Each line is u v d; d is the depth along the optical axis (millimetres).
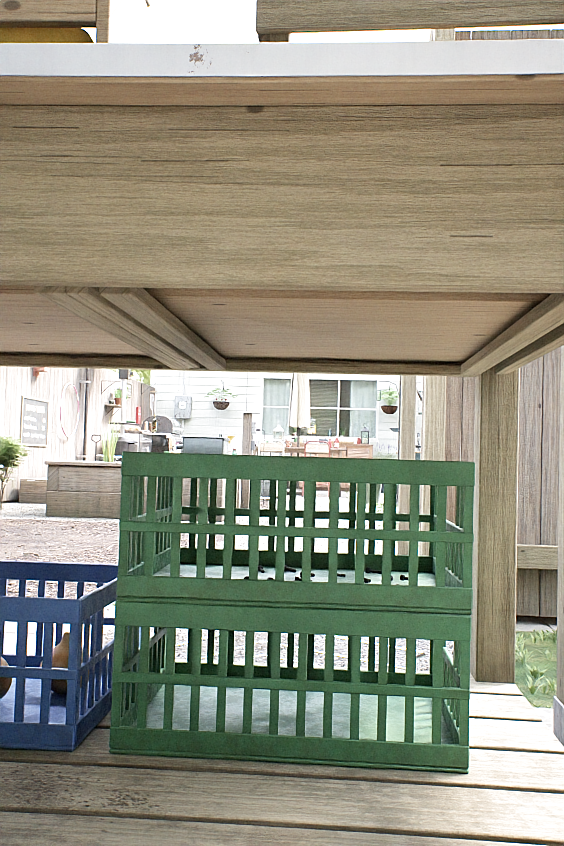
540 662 2306
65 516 6961
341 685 892
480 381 1278
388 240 658
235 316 944
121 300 750
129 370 11200
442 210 656
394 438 14784
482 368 1196
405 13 696
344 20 701
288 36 714
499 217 652
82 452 10979
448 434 2883
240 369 1319
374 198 660
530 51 614
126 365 1332
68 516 6958
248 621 902
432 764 882
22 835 713
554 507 2847
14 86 652
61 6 684
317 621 897
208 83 635
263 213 666
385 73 621
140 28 780
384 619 892
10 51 643
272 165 667
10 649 2268
